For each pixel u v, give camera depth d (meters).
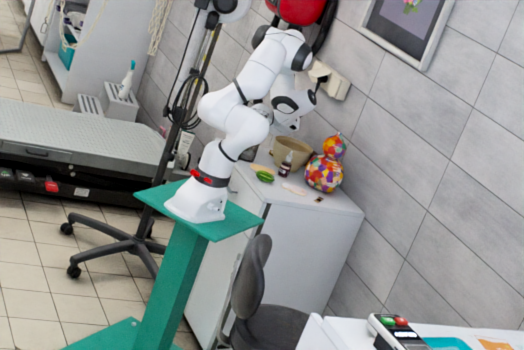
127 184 4.484
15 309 3.244
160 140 4.680
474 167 2.824
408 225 3.079
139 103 5.730
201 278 3.448
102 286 3.639
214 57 4.785
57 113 4.512
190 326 3.591
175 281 2.975
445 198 2.927
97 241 4.001
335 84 3.557
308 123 3.795
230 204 3.052
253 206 3.162
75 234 3.987
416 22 3.207
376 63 3.411
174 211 2.809
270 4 3.810
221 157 2.822
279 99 3.283
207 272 3.409
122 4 5.478
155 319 3.040
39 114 4.405
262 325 2.352
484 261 2.714
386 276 3.143
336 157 3.321
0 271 3.455
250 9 4.484
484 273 2.705
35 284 3.462
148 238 4.219
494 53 2.821
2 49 6.147
